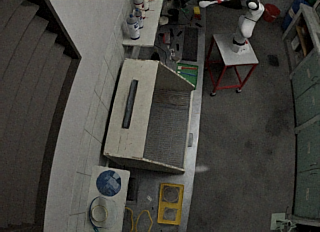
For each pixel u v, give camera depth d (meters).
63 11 0.560
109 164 1.449
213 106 2.547
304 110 2.182
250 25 1.481
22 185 0.571
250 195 2.311
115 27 1.092
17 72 0.479
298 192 2.135
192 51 1.800
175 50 1.825
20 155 0.572
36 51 0.558
